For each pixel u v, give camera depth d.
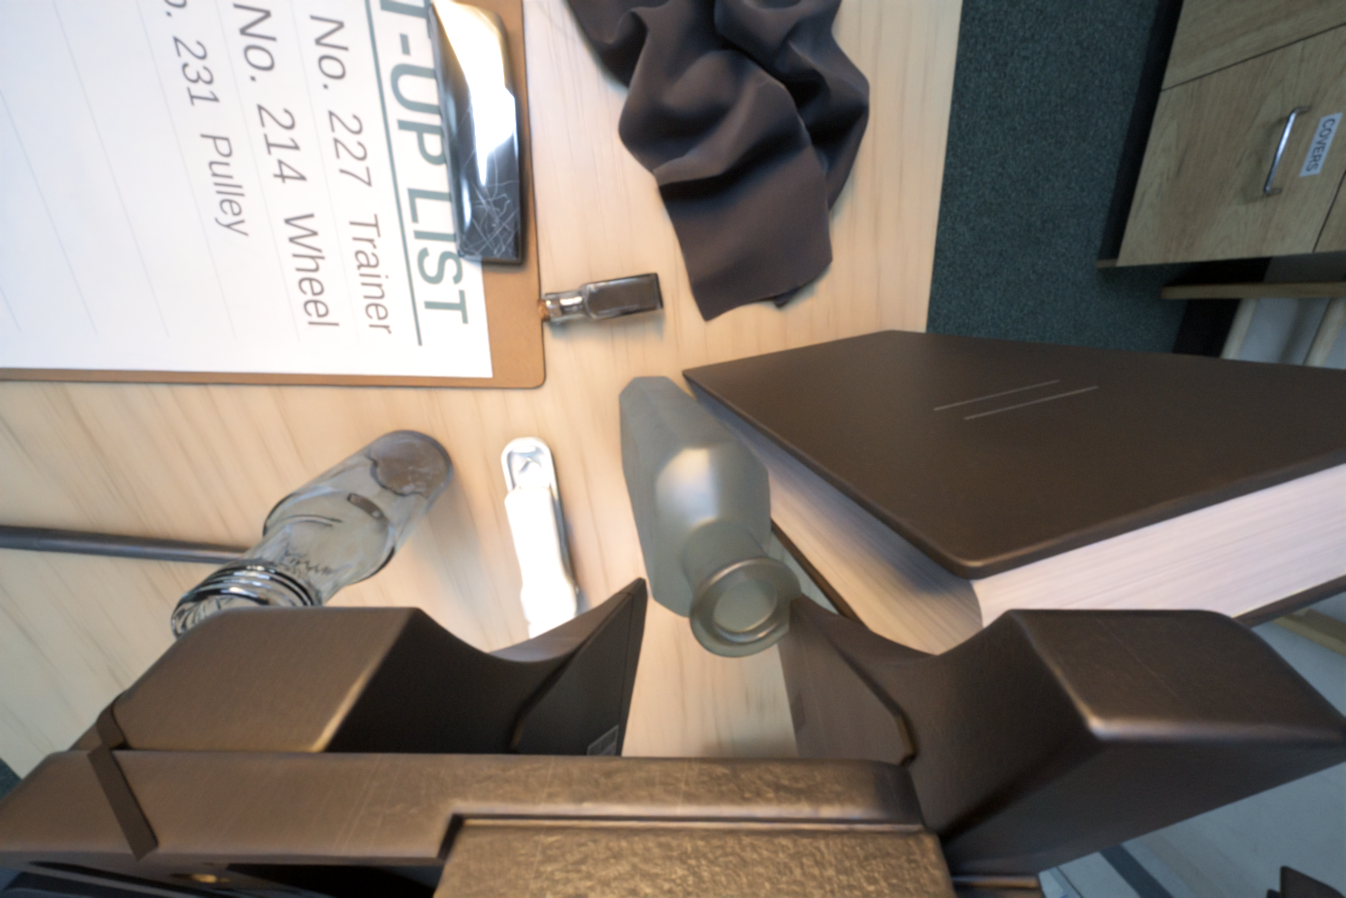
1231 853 1.461
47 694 0.246
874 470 0.104
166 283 0.195
